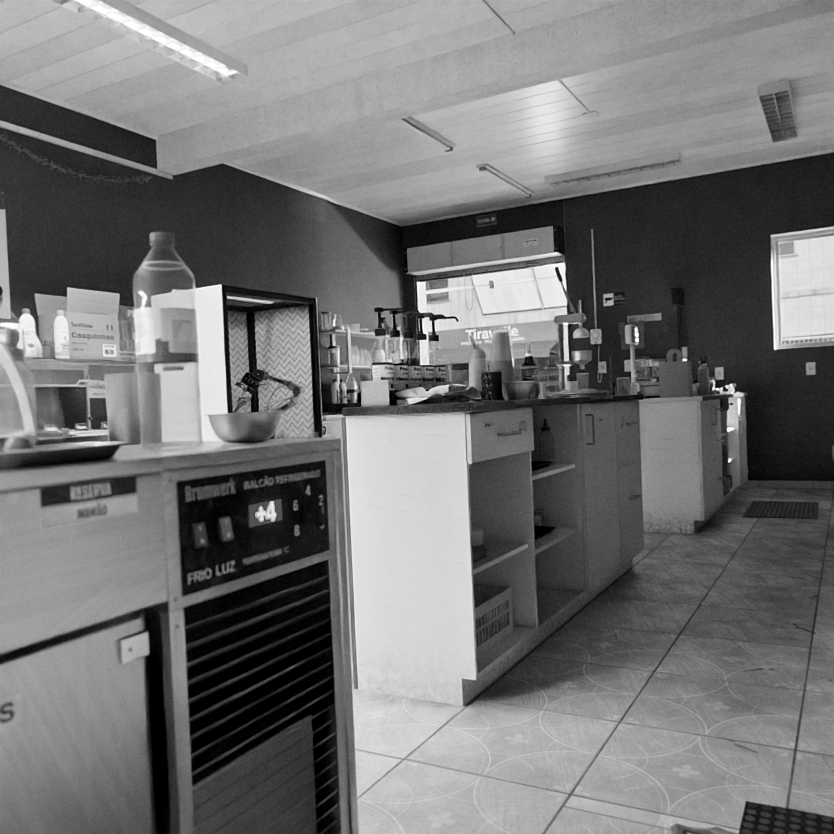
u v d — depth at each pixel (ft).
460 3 13.890
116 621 3.070
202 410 15.120
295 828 4.172
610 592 12.447
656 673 8.759
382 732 7.503
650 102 19.012
